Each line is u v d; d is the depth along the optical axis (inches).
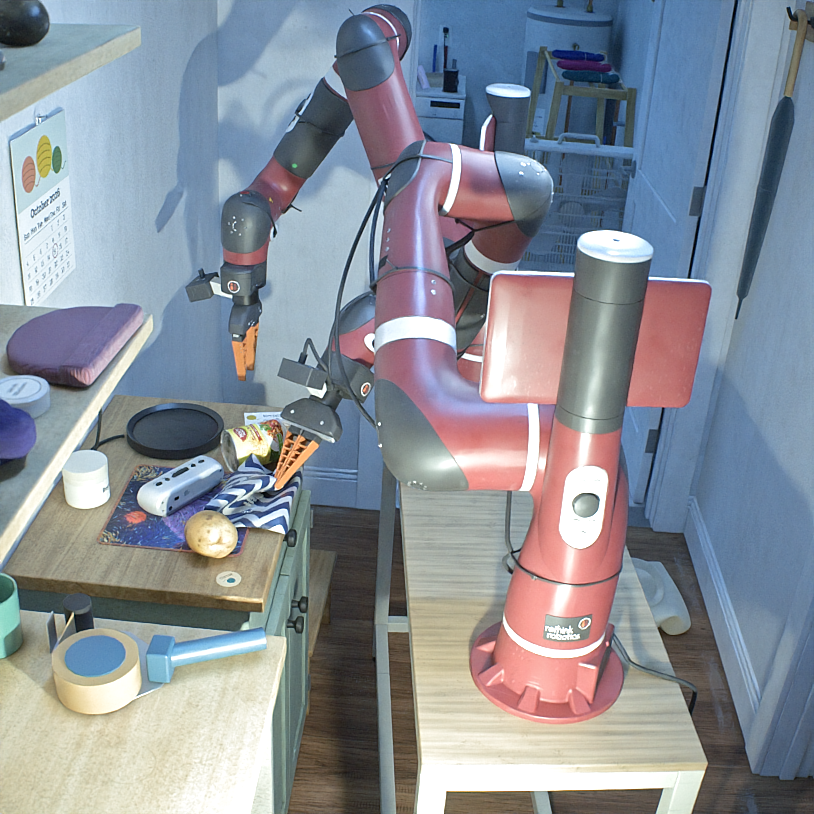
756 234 102.72
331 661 106.03
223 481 70.84
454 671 54.59
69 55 34.48
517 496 70.18
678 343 46.89
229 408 80.18
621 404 46.26
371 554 122.86
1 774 46.01
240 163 111.83
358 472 128.72
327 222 114.51
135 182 82.04
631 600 60.78
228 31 105.15
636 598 60.97
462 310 65.27
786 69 102.78
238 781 46.92
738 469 111.38
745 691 100.20
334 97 73.61
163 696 51.43
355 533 126.46
